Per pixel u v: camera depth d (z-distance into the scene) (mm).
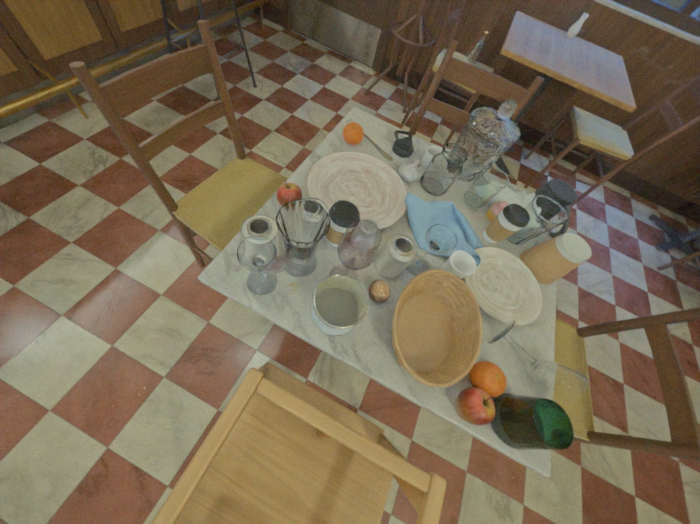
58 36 1461
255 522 501
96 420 949
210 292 1241
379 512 542
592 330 921
